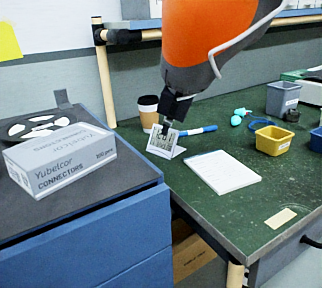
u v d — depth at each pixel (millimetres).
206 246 1046
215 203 469
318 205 451
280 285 995
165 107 496
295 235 493
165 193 401
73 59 740
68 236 332
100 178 398
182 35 336
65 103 764
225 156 604
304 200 464
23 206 347
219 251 557
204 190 505
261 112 872
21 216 329
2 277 302
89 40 745
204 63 368
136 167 422
